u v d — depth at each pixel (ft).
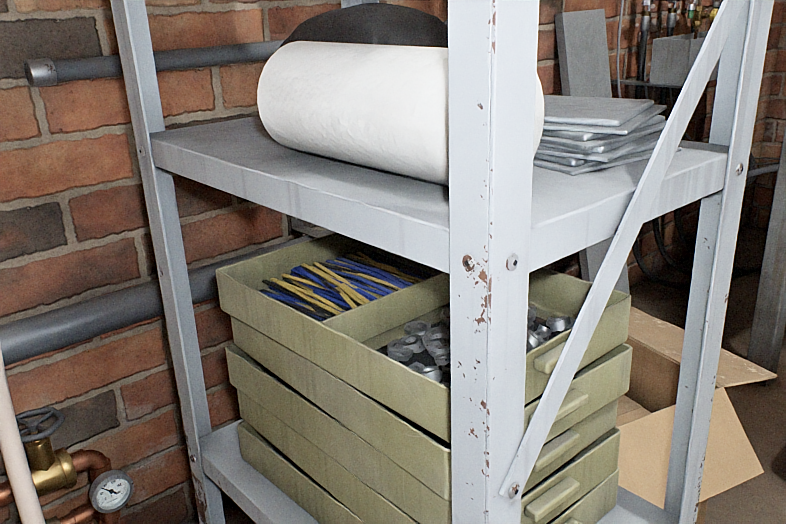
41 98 3.009
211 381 3.929
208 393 3.936
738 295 6.601
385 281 2.411
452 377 1.392
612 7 5.518
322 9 3.802
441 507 1.752
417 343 1.979
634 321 4.094
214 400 3.974
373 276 2.474
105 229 3.325
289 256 2.567
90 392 3.480
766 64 7.573
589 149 1.656
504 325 1.295
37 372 3.286
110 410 3.574
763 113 7.840
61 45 3.009
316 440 2.158
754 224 8.330
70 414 3.442
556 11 5.087
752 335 5.099
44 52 2.973
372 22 2.099
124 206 3.357
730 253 1.889
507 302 1.283
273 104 1.809
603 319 1.972
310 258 2.636
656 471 3.053
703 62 1.509
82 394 3.456
